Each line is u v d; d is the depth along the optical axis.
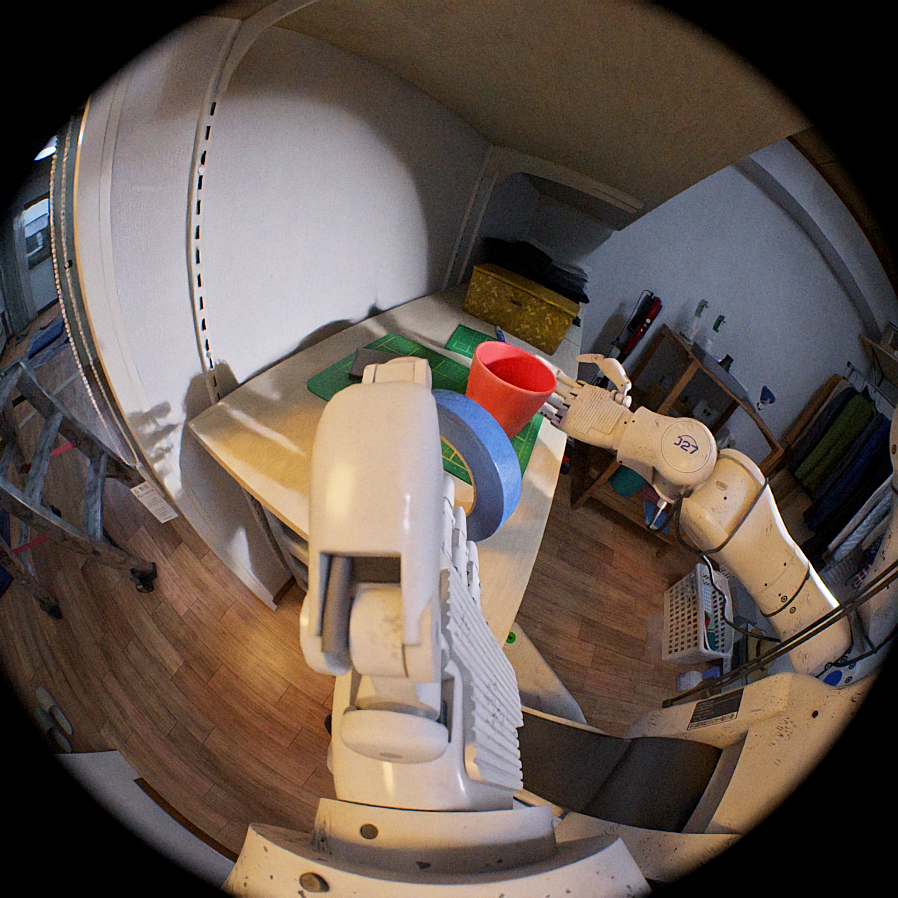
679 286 1.037
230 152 0.132
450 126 0.339
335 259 0.379
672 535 1.276
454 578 0.076
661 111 0.084
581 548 1.265
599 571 1.196
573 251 1.220
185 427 0.284
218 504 0.402
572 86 0.116
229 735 0.424
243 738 0.438
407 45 0.093
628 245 1.060
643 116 0.110
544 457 0.396
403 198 0.407
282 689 0.609
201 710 0.440
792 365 0.799
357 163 0.274
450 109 0.285
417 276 0.631
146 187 0.087
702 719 0.111
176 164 0.095
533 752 0.225
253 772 0.361
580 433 0.365
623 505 1.337
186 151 0.093
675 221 0.845
